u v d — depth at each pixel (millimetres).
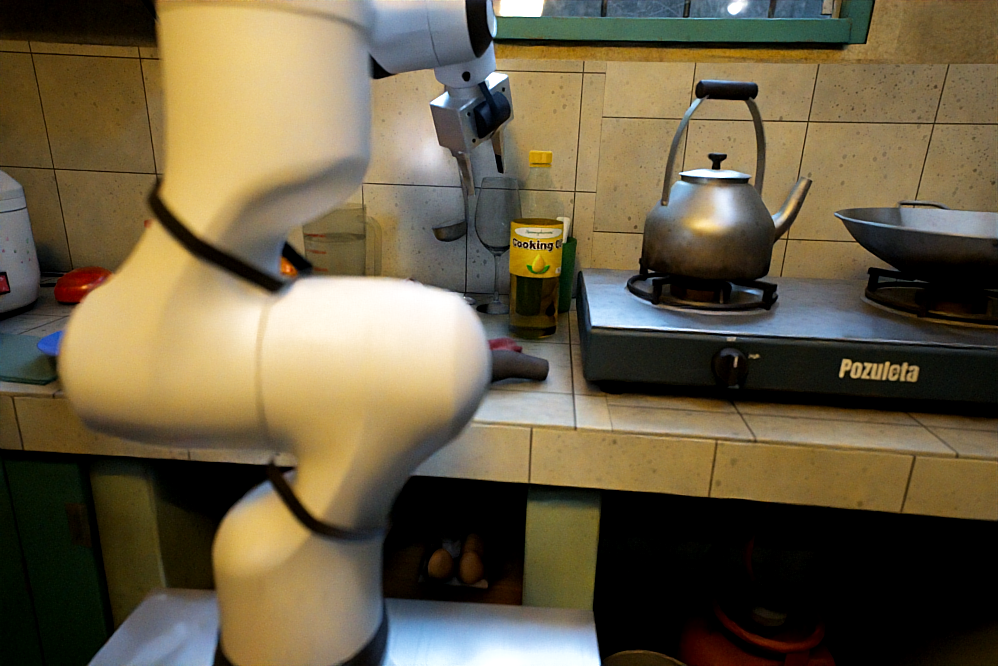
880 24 1088
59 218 1306
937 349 742
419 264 1272
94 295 380
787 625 1180
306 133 341
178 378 362
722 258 827
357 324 370
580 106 1159
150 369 360
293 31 327
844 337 751
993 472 693
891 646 1280
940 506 710
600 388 827
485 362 403
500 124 963
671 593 1458
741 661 1096
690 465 721
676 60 1128
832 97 1121
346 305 377
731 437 708
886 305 891
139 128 1238
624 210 1207
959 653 1085
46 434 779
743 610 1211
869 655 1359
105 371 364
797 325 793
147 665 614
